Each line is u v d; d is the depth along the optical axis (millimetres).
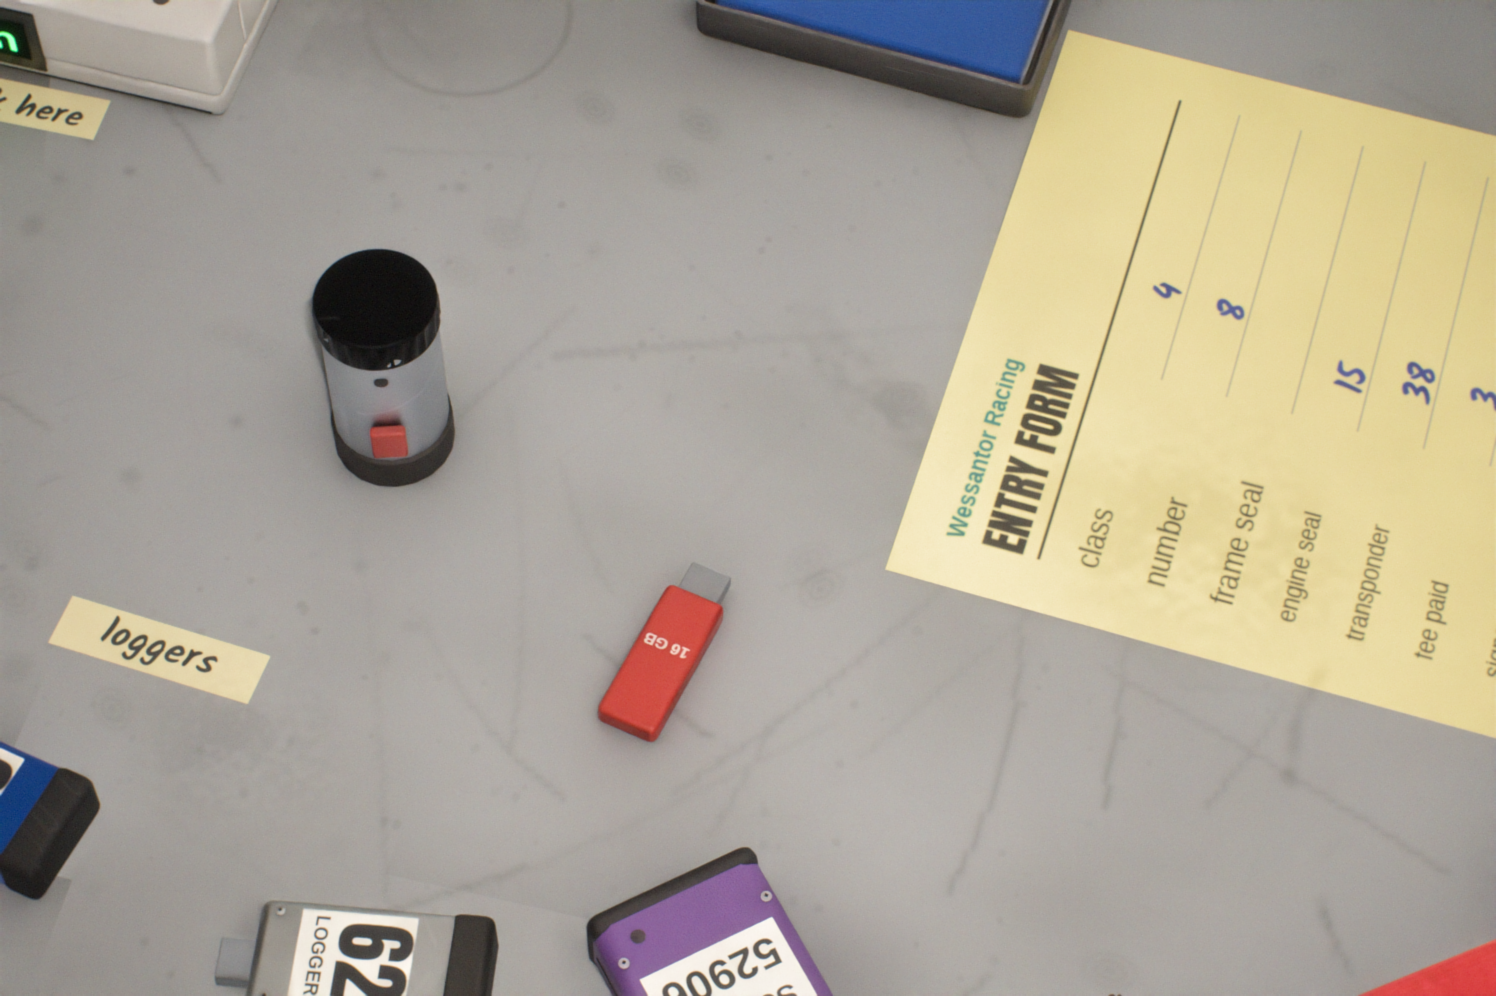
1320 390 930
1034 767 862
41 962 827
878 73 985
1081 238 958
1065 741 866
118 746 861
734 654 879
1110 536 901
